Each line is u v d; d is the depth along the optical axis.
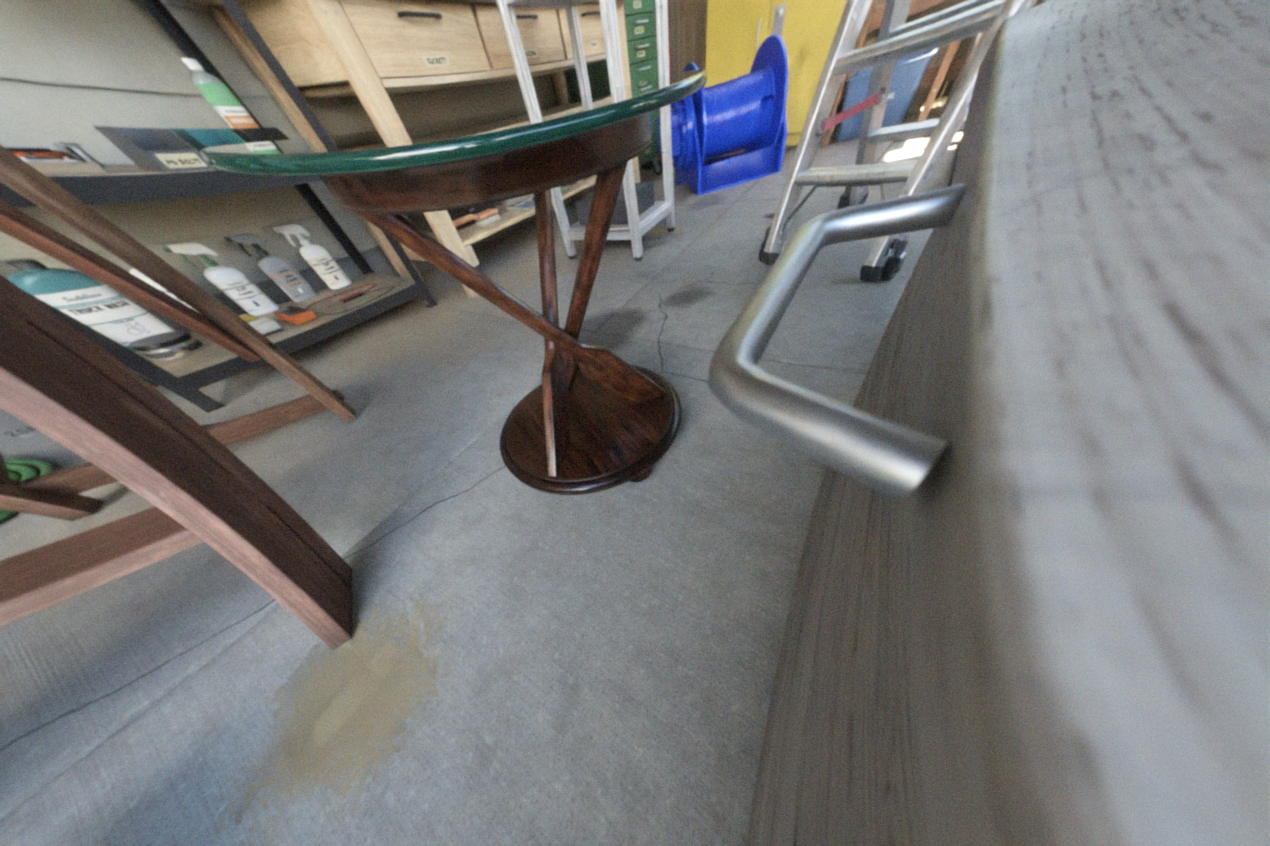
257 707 0.611
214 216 1.540
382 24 1.342
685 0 3.140
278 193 1.649
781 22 2.577
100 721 0.652
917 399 0.172
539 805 0.468
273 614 0.716
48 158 1.147
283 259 1.617
